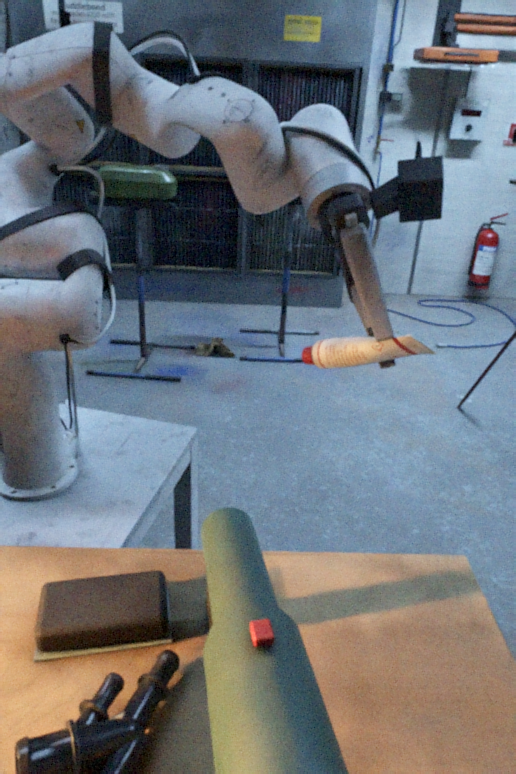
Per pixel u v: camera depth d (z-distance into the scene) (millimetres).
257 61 3284
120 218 3716
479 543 1985
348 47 3278
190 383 2914
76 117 826
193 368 3065
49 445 852
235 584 444
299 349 3348
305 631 552
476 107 3680
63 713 470
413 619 570
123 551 632
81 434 1021
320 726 344
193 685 497
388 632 555
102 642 517
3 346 760
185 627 549
